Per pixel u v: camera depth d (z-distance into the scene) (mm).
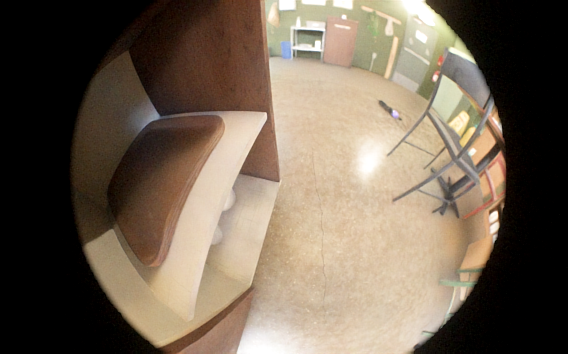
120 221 103
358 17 1113
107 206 133
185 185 146
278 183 561
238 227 463
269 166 470
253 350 202
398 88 1763
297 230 558
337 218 580
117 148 178
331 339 242
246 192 540
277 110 1026
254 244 431
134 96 188
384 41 1354
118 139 176
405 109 1230
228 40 139
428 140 918
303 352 202
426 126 1077
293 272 459
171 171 180
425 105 1571
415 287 304
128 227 111
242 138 232
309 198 637
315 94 1194
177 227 145
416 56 1192
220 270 369
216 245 420
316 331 284
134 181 167
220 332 99
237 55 167
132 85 158
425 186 636
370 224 551
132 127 225
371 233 527
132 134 233
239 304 204
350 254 486
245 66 187
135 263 91
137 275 76
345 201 622
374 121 985
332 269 457
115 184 160
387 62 1755
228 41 141
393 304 291
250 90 233
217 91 242
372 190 647
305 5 1175
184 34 107
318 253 500
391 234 509
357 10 963
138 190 157
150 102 269
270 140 354
